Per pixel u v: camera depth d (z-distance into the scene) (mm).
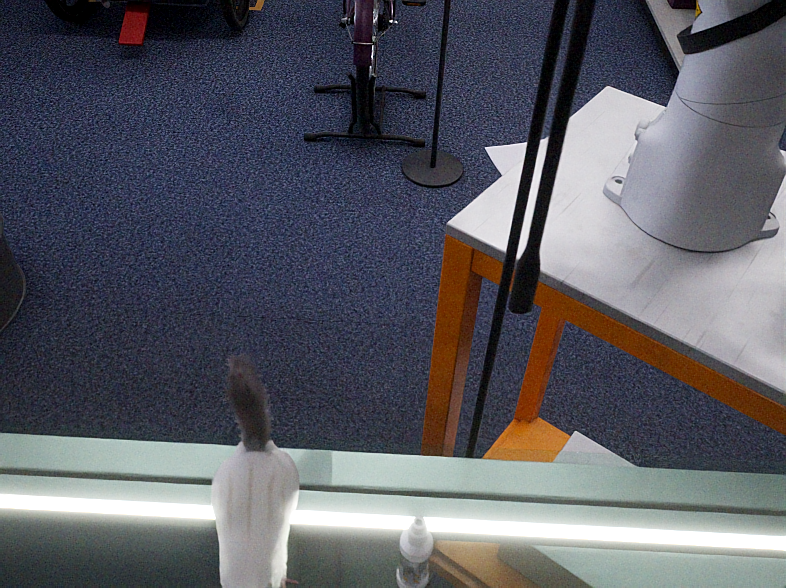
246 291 2036
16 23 3097
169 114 2647
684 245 785
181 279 2061
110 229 2199
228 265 2107
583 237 796
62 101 2684
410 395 1805
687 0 3131
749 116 691
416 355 1895
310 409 1766
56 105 2664
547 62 399
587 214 824
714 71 682
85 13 3182
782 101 683
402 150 2537
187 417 1738
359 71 2171
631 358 1912
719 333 704
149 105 2685
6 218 2219
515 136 2621
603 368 1885
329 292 2044
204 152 2491
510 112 2733
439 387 987
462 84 2865
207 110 2674
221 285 2049
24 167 2399
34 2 3240
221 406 1763
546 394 1821
